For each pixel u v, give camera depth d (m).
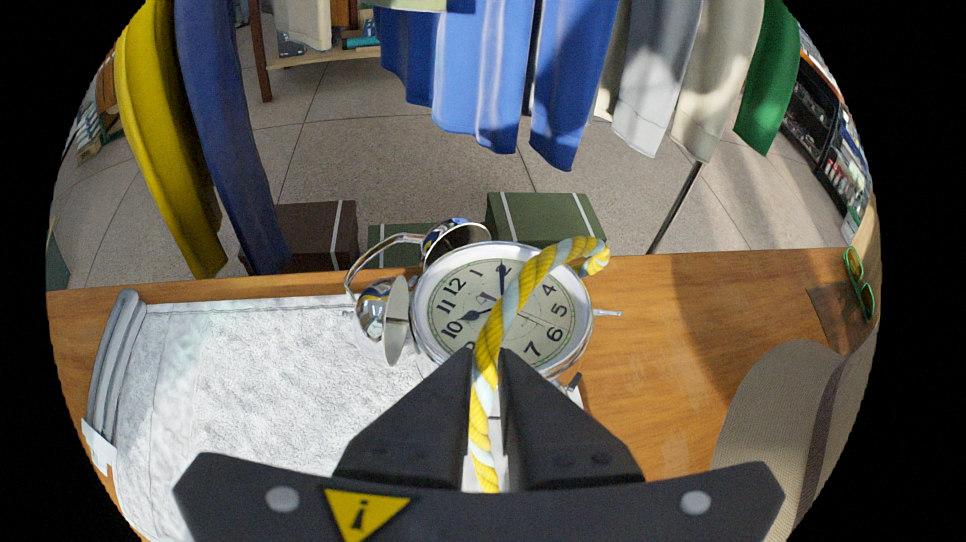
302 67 2.206
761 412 0.164
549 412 0.096
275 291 0.271
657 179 1.679
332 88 1.992
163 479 0.165
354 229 1.090
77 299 0.234
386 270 0.291
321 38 0.320
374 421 0.089
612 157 1.744
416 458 0.072
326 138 1.661
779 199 1.787
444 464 0.072
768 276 0.325
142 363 0.213
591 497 0.056
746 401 0.179
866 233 0.330
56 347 0.187
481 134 0.532
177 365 0.219
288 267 0.994
